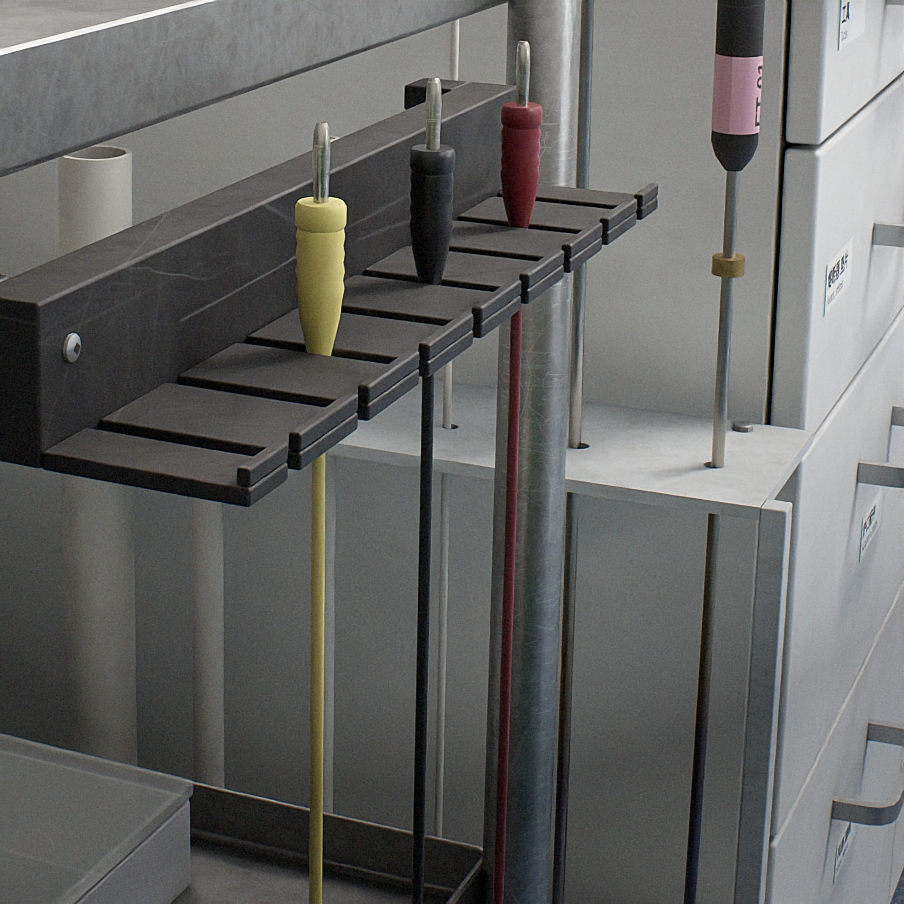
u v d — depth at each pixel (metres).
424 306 0.534
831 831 1.251
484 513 1.126
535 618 0.761
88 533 1.106
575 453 1.003
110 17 0.657
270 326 0.514
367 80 1.121
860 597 1.265
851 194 1.122
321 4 0.602
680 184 1.063
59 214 1.094
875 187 1.190
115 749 1.126
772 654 0.942
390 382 0.468
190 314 0.480
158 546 1.206
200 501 1.088
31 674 1.253
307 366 0.484
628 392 1.087
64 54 0.477
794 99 1.037
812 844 1.193
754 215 1.050
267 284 0.515
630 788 1.114
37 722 1.256
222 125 1.156
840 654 1.217
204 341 0.487
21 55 0.461
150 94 0.515
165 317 0.469
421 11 0.671
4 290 0.428
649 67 1.062
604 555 1.103
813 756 1.166
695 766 1.008
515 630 0.762
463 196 0.635
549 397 0.750
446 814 1.158
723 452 0.986
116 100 0.500
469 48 1.097
